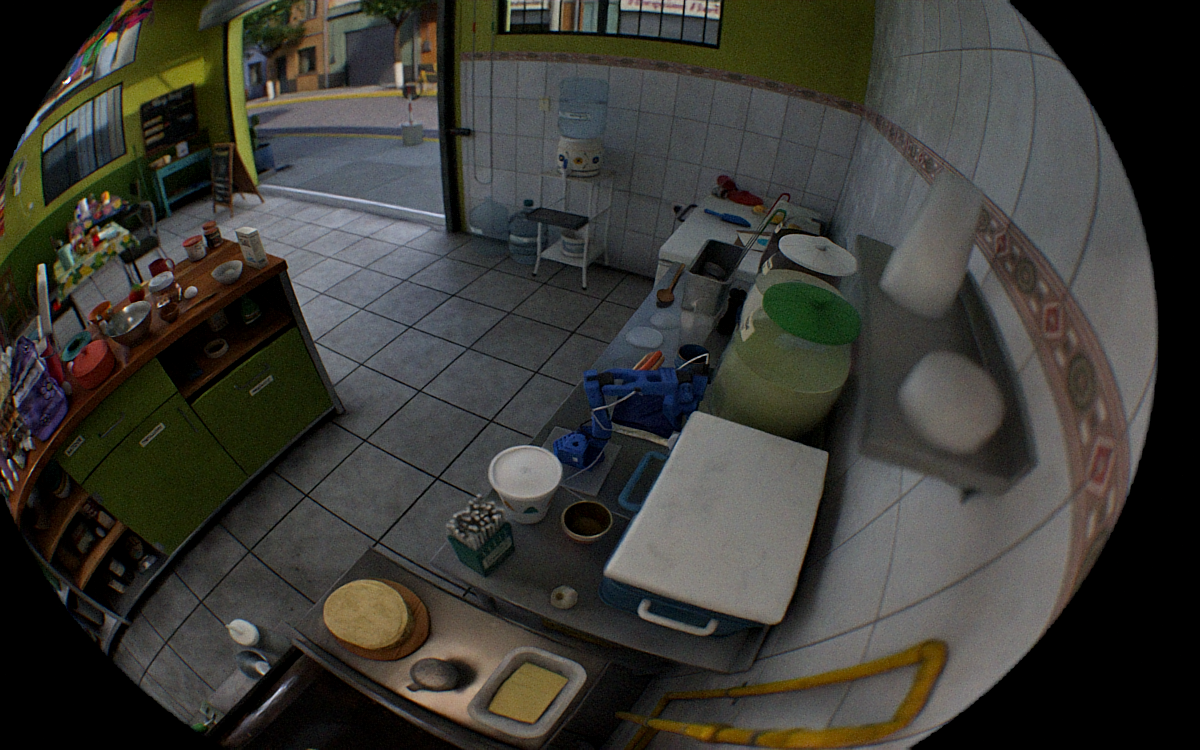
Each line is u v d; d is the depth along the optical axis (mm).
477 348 2515
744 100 2139
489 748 385
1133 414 84
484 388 2277
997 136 385
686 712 631
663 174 2664
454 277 3090
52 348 841
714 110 2257
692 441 772
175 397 1200
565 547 822
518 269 3198
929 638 218
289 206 4204
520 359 2459
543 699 539
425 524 1651
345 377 2280
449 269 3173
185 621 1021
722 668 596
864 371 370
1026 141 294
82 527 827
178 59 3224
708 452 753
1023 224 330
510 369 2394
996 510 250
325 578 1391
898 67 1033
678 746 491
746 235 1921
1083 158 158
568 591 710
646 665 1018
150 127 3503
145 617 923
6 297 1835
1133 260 96
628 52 2220
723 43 1957
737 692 478
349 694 459
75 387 857
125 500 996
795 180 2311
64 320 2514
